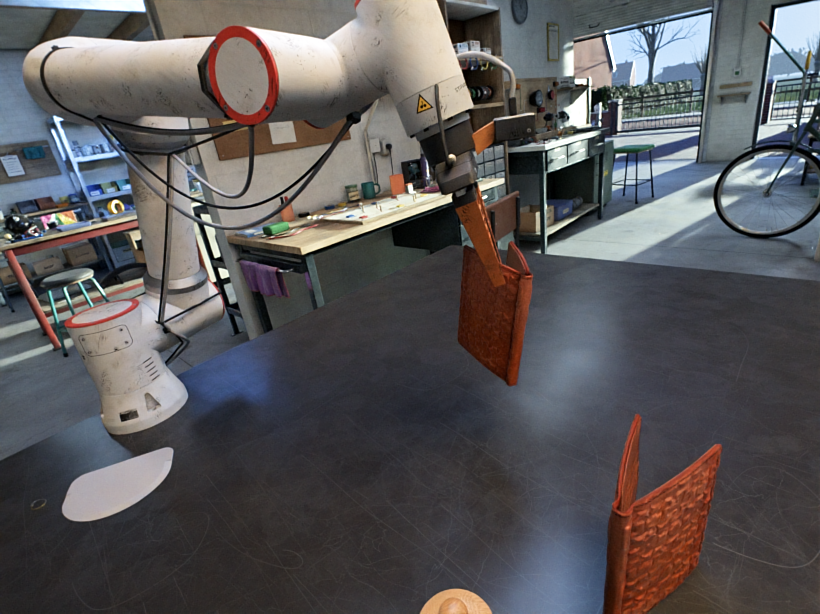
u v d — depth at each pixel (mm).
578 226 4238
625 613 366
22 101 4659
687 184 5372
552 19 4109
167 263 733
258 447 679
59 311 3065
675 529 352
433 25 410
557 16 4168
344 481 588
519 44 3768
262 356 971
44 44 528
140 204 726
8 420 2251
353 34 428
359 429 687
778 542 426
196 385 889
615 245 3554
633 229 3902
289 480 603
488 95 3170
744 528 446
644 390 679
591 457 567
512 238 3595
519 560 450
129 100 460
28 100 4694
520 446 604
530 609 403
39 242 2915
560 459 572
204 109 430
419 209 2185
